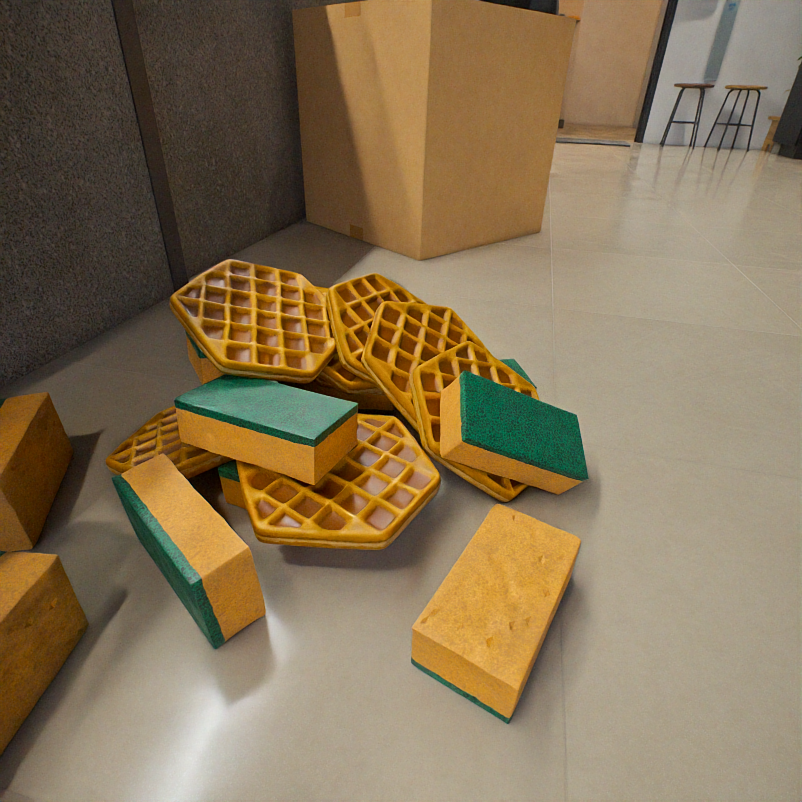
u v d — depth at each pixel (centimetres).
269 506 42.5
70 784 30.4
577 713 34.8
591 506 52.2
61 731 32.8
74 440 58.9
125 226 84.6
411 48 104.2
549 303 101.8
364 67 115.7
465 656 33.3
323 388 63.8
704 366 80.2
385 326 56.6
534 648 34.0
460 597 37.1
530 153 134.8
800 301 107.5
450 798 30.4
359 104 120.9
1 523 43.0
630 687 36.4
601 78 633.2
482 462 48.8
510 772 31.7
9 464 43.2
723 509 52.5
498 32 110.8
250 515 41.3
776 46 393.1
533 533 42.6
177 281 99.1
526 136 131.0
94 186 77.4
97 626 39.2
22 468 45.4
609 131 564.7
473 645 34.0
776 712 35.3
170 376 72.2
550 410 52.9
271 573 43.9
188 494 40.4
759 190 235.8
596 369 78.1
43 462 49.6
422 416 50.5
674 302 104.5
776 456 60.6
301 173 152.3
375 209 129.4
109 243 81.9
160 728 33.2
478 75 112.0
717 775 31.9
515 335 88.0
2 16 61.0
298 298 59.4
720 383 75.6
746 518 51.5
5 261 65.8
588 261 127.9
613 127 633.3
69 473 54.0
